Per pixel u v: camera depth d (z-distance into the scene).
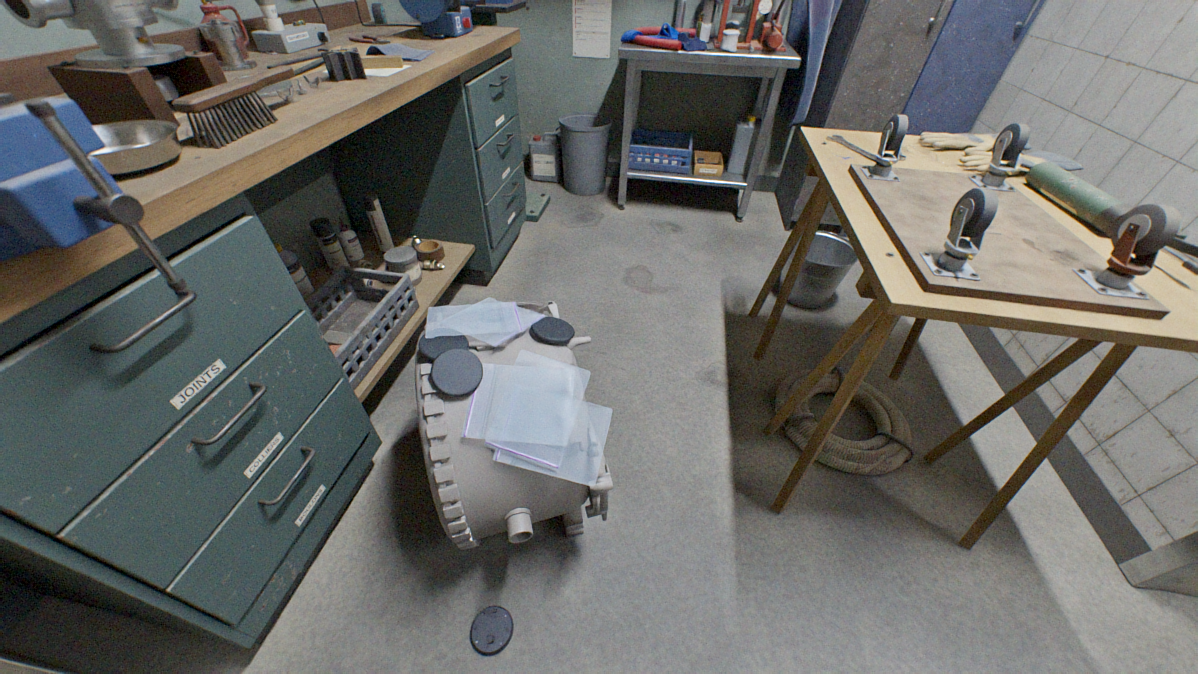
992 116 1.784
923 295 0.694
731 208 2.558
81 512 0.555
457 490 0.807
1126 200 1.215
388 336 1.310
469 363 0.840
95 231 0.439
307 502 0.941
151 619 0.835
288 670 0.921
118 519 0.590
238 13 1.184
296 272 1.373
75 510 0.542
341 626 0.981
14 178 0.388
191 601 0.711
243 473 0.773
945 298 0.689
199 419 0.681
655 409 1.451
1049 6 1.576
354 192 1.716
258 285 0.749
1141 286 0.723
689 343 1.692
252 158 0.686
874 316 0.889
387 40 1.367
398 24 1.652
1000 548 1.134
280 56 1.218
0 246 0.444
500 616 0.989
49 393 0.503
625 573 1.074
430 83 1.138
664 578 1.067
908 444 1.285
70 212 0.418
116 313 0.555
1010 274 0.710
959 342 1.724
